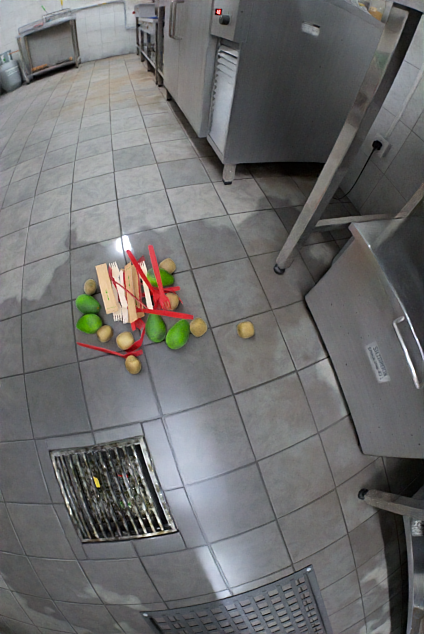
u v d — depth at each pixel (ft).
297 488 1.765
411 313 1.241
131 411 1.983
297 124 2.454
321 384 2.219
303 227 1.989
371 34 1.225
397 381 1.402
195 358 2.238
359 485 1.755
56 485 1.570
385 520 1.525
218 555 1.431
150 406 2.021
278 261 2.570
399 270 1.377
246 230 2.931
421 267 1.428
